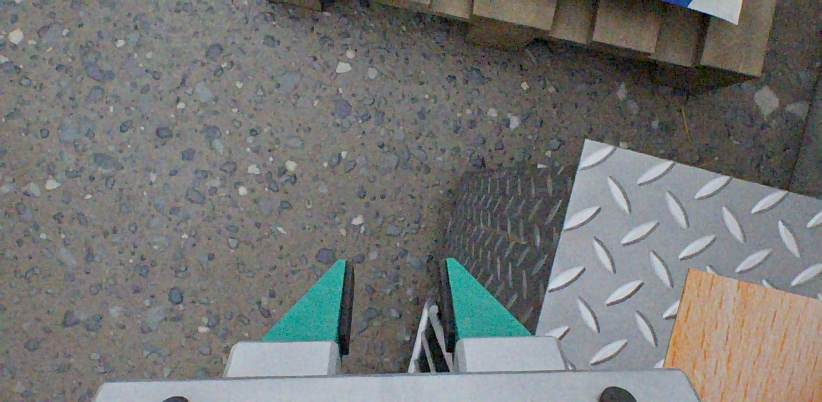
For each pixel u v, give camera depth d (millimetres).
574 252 314
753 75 718
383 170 822
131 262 803
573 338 317
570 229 314
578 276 315
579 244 314
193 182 803
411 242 831
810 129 851
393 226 828
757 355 325
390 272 831
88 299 801
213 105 799
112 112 790
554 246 349
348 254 825
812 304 326
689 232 319
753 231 322
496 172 579
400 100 819
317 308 118
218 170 805
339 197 820
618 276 317
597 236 315
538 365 101
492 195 571
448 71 821
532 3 691
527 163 838
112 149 792
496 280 471
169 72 792
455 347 117
